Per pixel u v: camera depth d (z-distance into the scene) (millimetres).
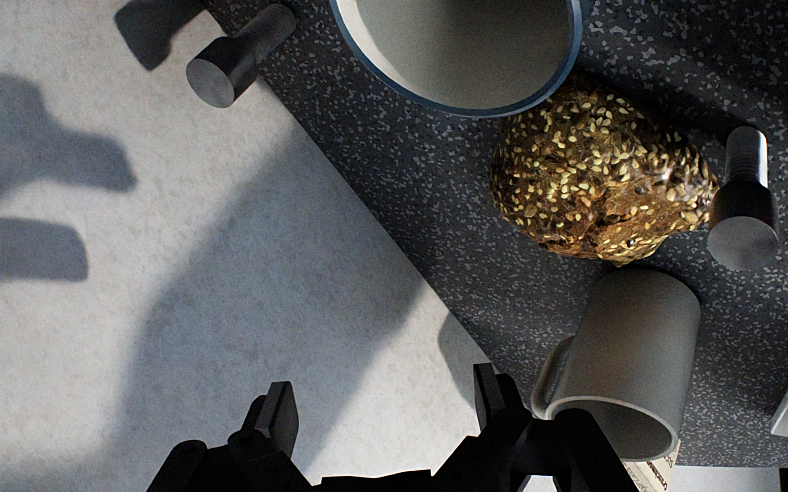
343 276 388
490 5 222
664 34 219
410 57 196
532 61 187
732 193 199
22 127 249
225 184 333
